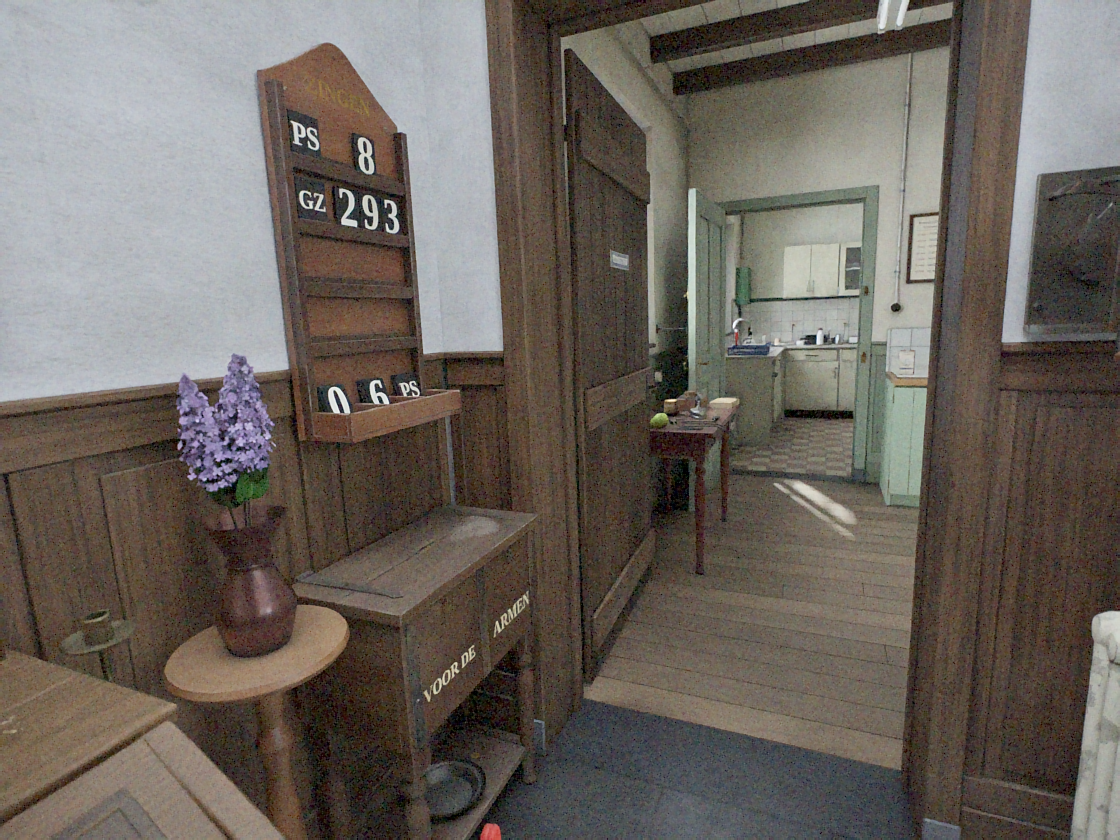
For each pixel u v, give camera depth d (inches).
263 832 23.48
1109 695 39.44
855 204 286.11
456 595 51.17
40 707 25.97
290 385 49.82
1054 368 47.38
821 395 286.94
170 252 40.00
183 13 40.26
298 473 51.59
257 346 46.41
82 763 22.59
